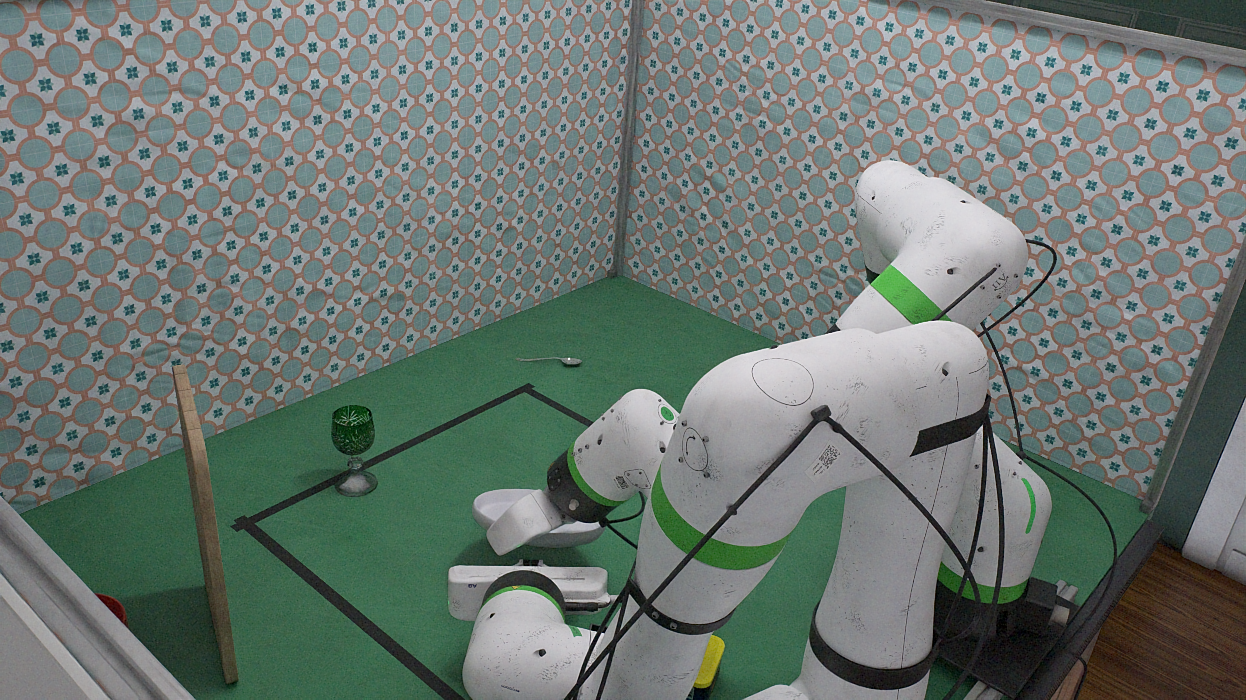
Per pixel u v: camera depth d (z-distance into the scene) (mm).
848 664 997
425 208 2047
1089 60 1720
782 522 820
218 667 1396
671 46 2271
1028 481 1408
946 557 1482
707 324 2390
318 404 1978
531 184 2251
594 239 2486
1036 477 1426
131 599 1495
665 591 905
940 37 1872
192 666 1394
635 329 2342
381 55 1838
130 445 1745
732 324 2399
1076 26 1702
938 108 1917
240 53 1638
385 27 1823
